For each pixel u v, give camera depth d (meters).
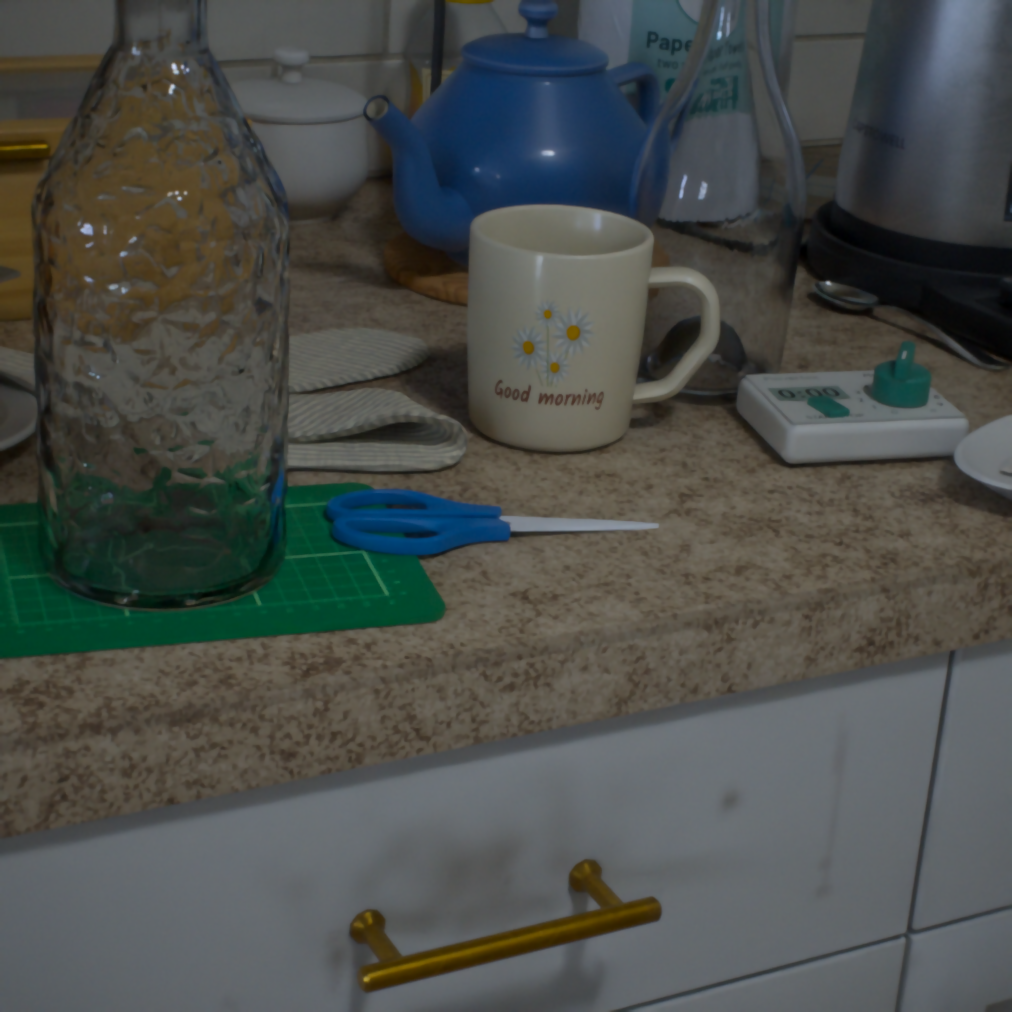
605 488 0.956
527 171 1.151
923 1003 1.006
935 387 1.103
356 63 1.376
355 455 0.960
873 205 1.223
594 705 0.836
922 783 0.948
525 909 0.870
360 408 0.989
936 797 0.957
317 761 0.787
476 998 0.877
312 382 1.043
